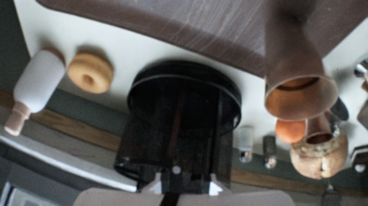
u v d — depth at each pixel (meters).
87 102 0.529
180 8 0.245
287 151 0.580
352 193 0.777
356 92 0.310
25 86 0.280
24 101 0.281
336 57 0.259
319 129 0.243
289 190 0.638
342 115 0.278
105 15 0.255
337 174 0.809
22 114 0.281
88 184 0.497
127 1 0.244
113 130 0.522
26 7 0.260
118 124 0.536
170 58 0.330
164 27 0.268
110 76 0.358
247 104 0.404
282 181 0.641
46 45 0.338
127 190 0.497
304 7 0.208
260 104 0.397
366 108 0.327
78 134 0.467
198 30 0.270
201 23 0.260
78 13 0.250
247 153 0.438
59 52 0.352
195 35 0.274
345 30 0.203
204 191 0.208
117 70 0.376
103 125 0.517
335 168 0.412
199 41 0.278
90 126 0.490
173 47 0.308
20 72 0.475
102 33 0.301
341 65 0.269
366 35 0.212
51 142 0.444
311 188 0.680
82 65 0.319
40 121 0.436
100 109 0.535
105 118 0.529
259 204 0.155
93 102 0.536
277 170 0.672
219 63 0.322
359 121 0.355
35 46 0.343
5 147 0.432
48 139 0.443
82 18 0.254
